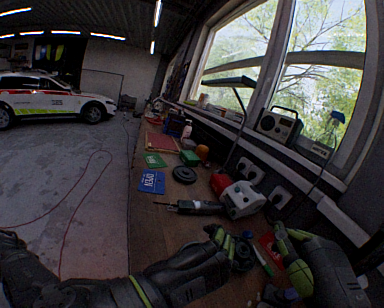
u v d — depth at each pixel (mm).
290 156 392
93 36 3207
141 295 51
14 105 940
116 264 612
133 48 4522
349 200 145
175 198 429
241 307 118
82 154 1649
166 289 63
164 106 3001
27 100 1177
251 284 173
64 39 2753
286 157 430
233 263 131
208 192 521
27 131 1322
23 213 439
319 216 245
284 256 75
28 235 349
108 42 3886
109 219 959
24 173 730
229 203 400
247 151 654
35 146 1182
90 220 846
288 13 367
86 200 1012
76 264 449
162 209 362
